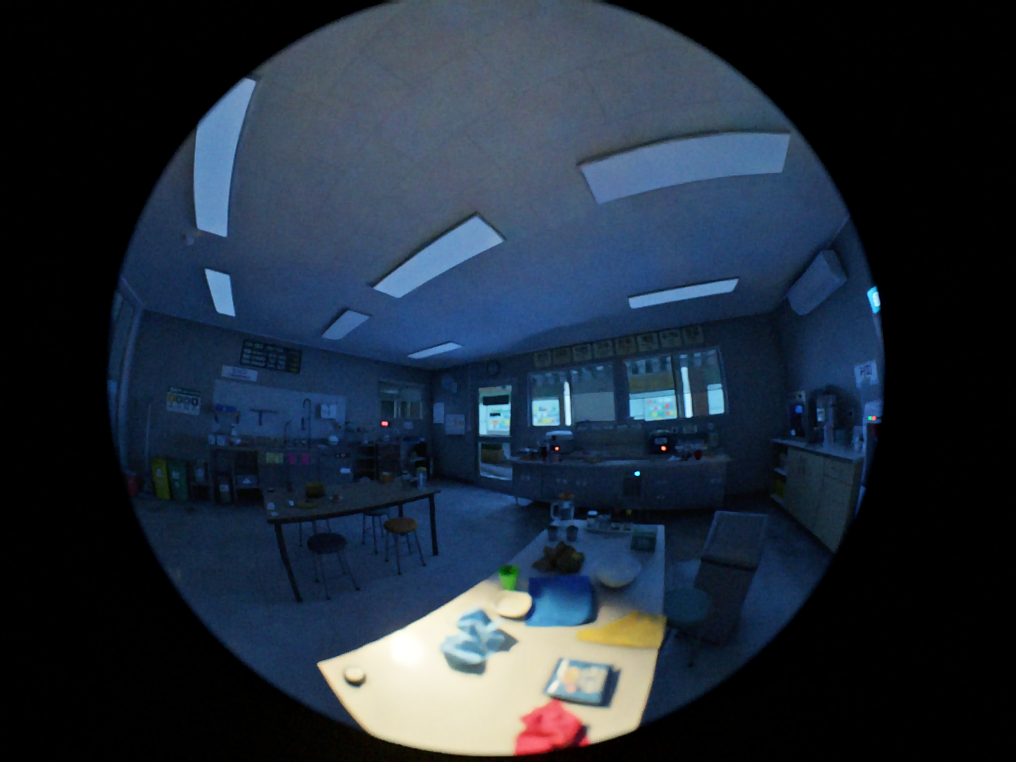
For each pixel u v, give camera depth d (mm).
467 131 730
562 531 1221
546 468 3378
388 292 2145
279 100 285
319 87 326
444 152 838
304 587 989
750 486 1876
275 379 2998
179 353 1537
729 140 427
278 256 1322
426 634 436
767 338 2014
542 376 4228
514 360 4620
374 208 1141
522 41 293
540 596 647
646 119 542
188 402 1635
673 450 2559
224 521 1267
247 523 1484
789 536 755
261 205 808
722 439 2314
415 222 1320
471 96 550
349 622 814
